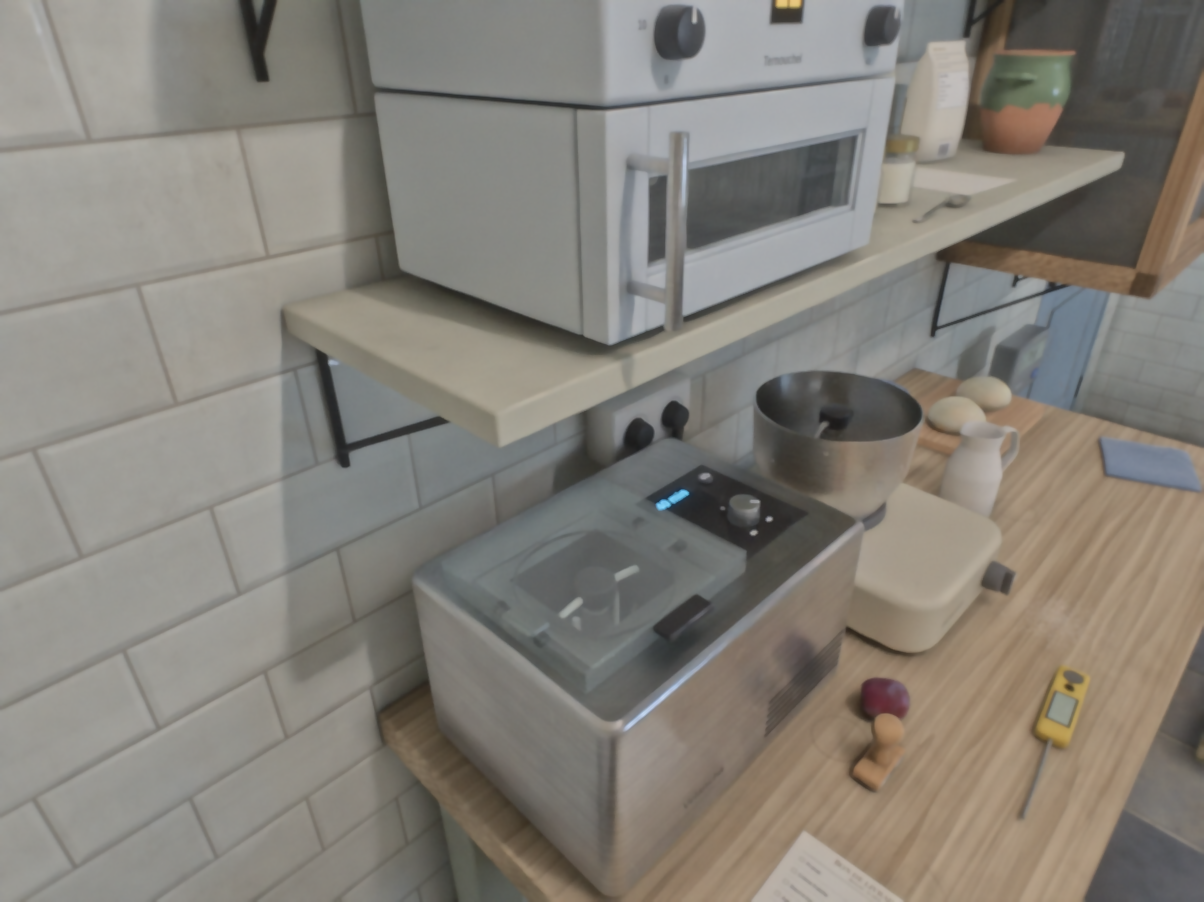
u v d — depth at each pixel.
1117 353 3.200
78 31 0.489
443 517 0.861
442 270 0.626
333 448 0.729
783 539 0.782
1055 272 1.458
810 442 0.945
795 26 0.537
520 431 0.477
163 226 0.561
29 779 0.631
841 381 1.119
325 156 0.628
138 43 0.513
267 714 0.781
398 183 0.626
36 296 0.521
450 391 0.488
